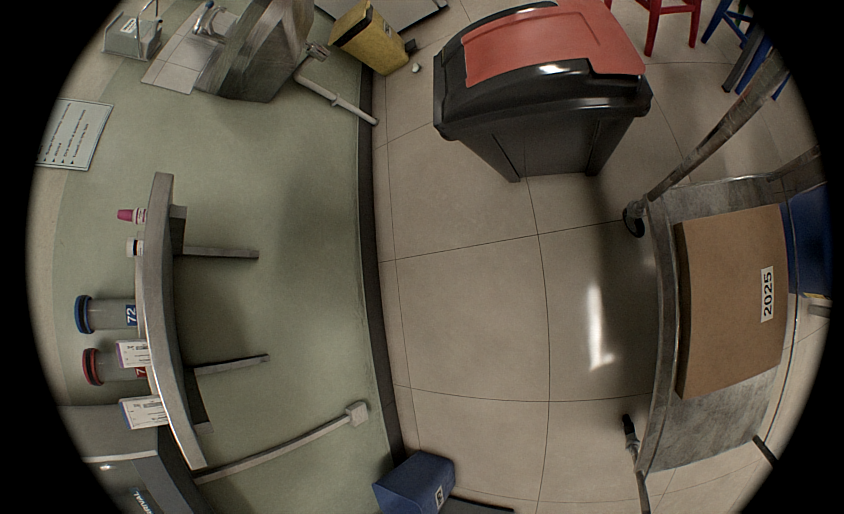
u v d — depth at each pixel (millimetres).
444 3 890
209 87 408
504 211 789
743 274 193
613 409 533
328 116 907
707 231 254
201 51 352
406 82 1062
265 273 621
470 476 773
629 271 563
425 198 961
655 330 497
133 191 265
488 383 782
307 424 609
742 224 195
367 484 711
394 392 1009
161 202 164
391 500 703
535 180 733
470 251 850
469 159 864
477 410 794
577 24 222
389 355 1030
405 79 1068
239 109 541
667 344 321
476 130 399
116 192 218
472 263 844
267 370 557
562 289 677
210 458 295
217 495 243
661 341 332
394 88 1105
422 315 945
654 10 247
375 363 951
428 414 907
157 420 129
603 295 604
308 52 584
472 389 813
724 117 85
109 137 164
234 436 390
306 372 672
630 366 528
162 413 142
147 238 147
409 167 1013
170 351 157
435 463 803
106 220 196
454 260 882
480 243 831
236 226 552
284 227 701
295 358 651
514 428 709
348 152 1004
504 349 763
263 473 404
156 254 157
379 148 1123
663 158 487
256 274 594
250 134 589
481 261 827
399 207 1031
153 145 301
